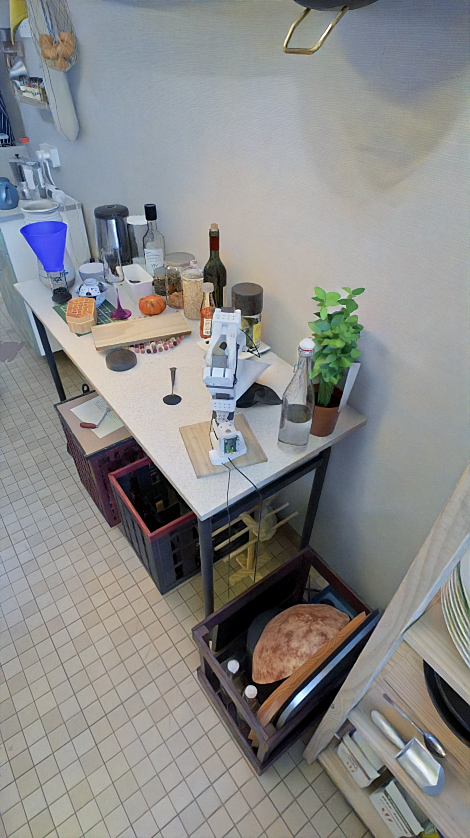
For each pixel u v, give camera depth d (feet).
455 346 2.671
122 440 4.816
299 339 3.862
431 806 2.295
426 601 1.665
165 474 3.062
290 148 3.095
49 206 4.837
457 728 2.560
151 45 3.894
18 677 4.251
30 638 4.537
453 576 1.768
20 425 7.019
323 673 2.792
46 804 3.527
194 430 3.309
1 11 5.999
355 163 2.726
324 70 2.635
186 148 4.091
